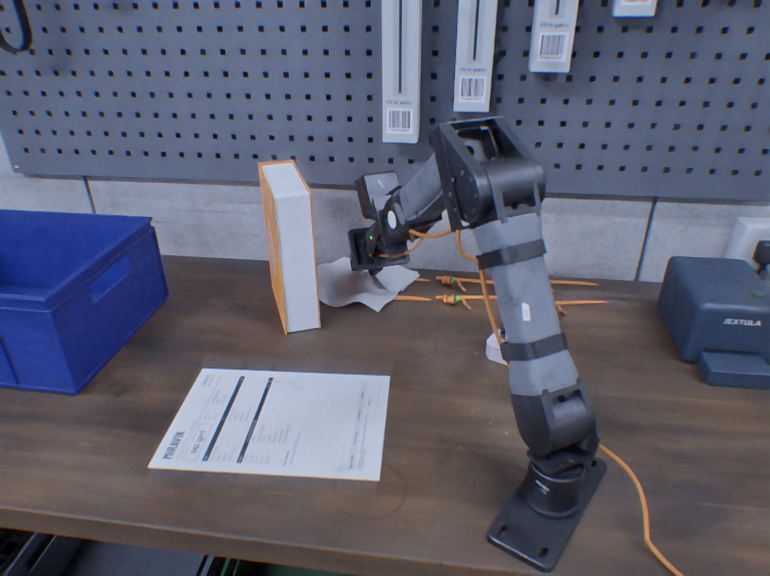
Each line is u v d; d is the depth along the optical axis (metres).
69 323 0.850
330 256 1.253
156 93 1.111
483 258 0.656
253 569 1.400
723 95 0.969
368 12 0.987
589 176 1.068
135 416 0.838
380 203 0.914
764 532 0.654
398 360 0.947
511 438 0.790
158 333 1.026
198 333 1.024
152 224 1.279
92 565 1.414
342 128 1.092
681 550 0.636
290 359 0.954
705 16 0.917
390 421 0.823
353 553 0.643
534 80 1.002
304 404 0.854
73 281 0.852
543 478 0.646
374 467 0.746
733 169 1.024
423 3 0.968
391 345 0.984
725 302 0.876
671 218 1.104
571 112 1.018
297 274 0.968
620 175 1.059
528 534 0.645
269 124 1.109
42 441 0.796
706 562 0.623
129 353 0.974
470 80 0.989
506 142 0.687
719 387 0.876
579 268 1.182
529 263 0.631
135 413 0.844
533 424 0.642
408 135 1.023
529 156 0.648
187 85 1.095
